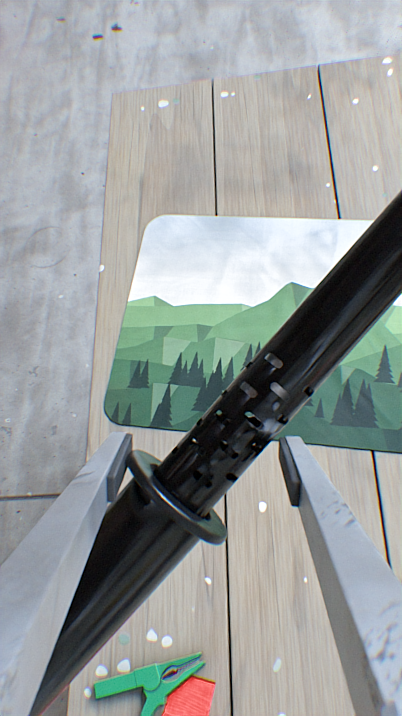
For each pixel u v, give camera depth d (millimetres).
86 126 1864
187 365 557
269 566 472
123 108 721
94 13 2102
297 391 158
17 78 2011
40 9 2158
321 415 517
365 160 633
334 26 1895
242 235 612
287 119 675
